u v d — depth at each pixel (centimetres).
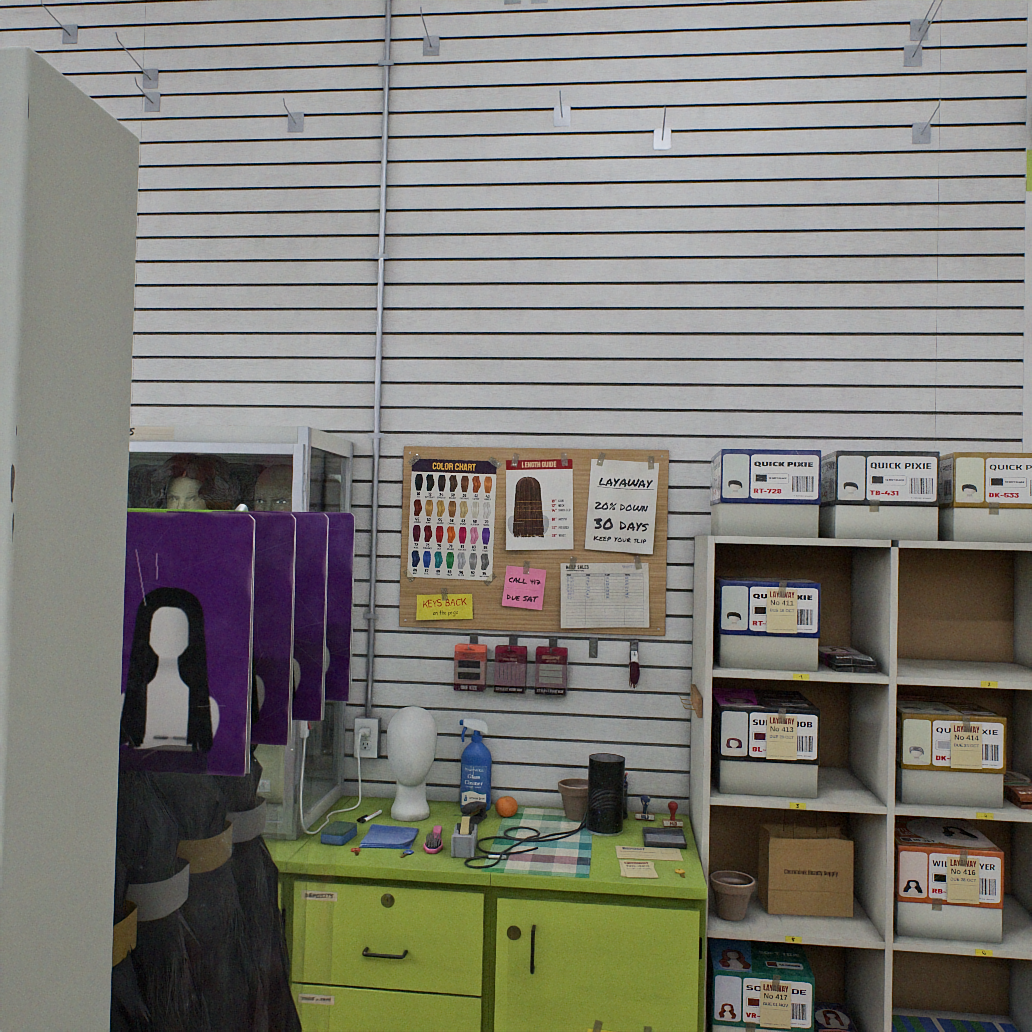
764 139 278.4
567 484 280.9
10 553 17.0
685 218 280.3
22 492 17.3
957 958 266.0
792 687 272.8
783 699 251.8
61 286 18.4
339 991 227.8
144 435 251.6
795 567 273.5
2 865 17.0
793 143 277.5
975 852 232.7
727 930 235.6
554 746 280.5
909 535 236.1
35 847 17.9
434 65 289.8
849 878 246.3
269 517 36.9
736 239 278.6
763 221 277.8
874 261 274.1
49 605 18.2
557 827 260.1
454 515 284.2
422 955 225.8
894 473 236.7
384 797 285.7
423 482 285.5
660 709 277.5
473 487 283.9
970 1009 265.3
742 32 279.9
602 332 282.5
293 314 292.7
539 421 283.5
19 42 305.0
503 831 255.5
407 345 288.5
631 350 281.1
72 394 18.8
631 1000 220.2
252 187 295.6
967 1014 264.4
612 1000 220.7
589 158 285.2
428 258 289.1
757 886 265.9
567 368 283.0
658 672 277.8
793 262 276.6
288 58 295.0
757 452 240.6
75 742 19.2
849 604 271.6
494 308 287.2
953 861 233.3
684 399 279.0
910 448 271.7
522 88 286.7
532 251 285.1
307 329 292.1
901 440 273.3
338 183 292.2
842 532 238.2
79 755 19.3
